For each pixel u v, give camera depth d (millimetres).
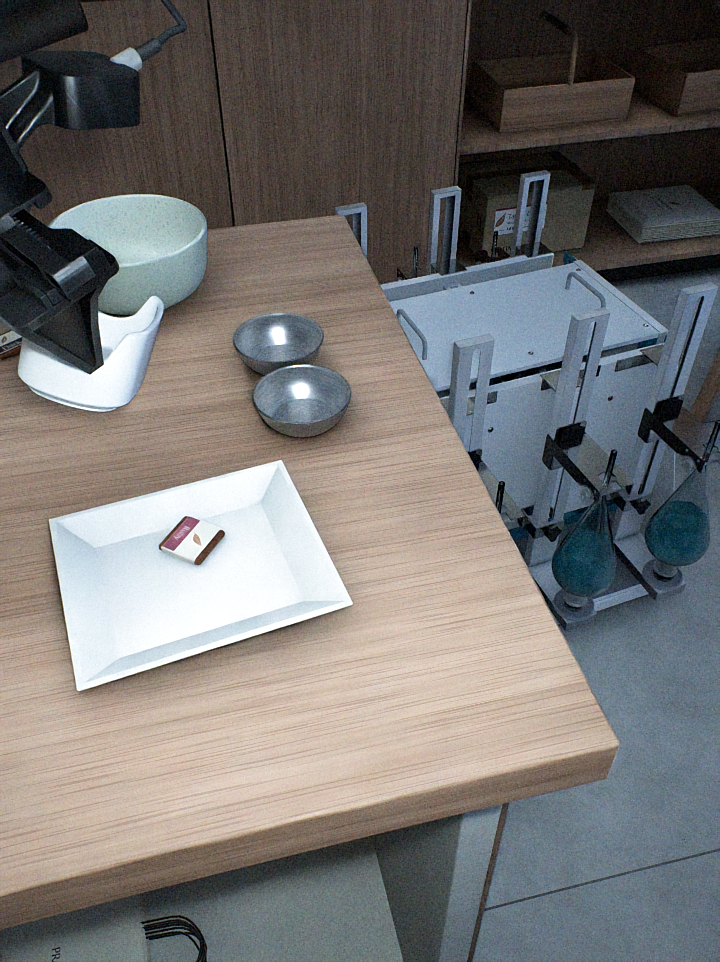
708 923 1149
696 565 1627
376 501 610
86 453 652
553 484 1368
